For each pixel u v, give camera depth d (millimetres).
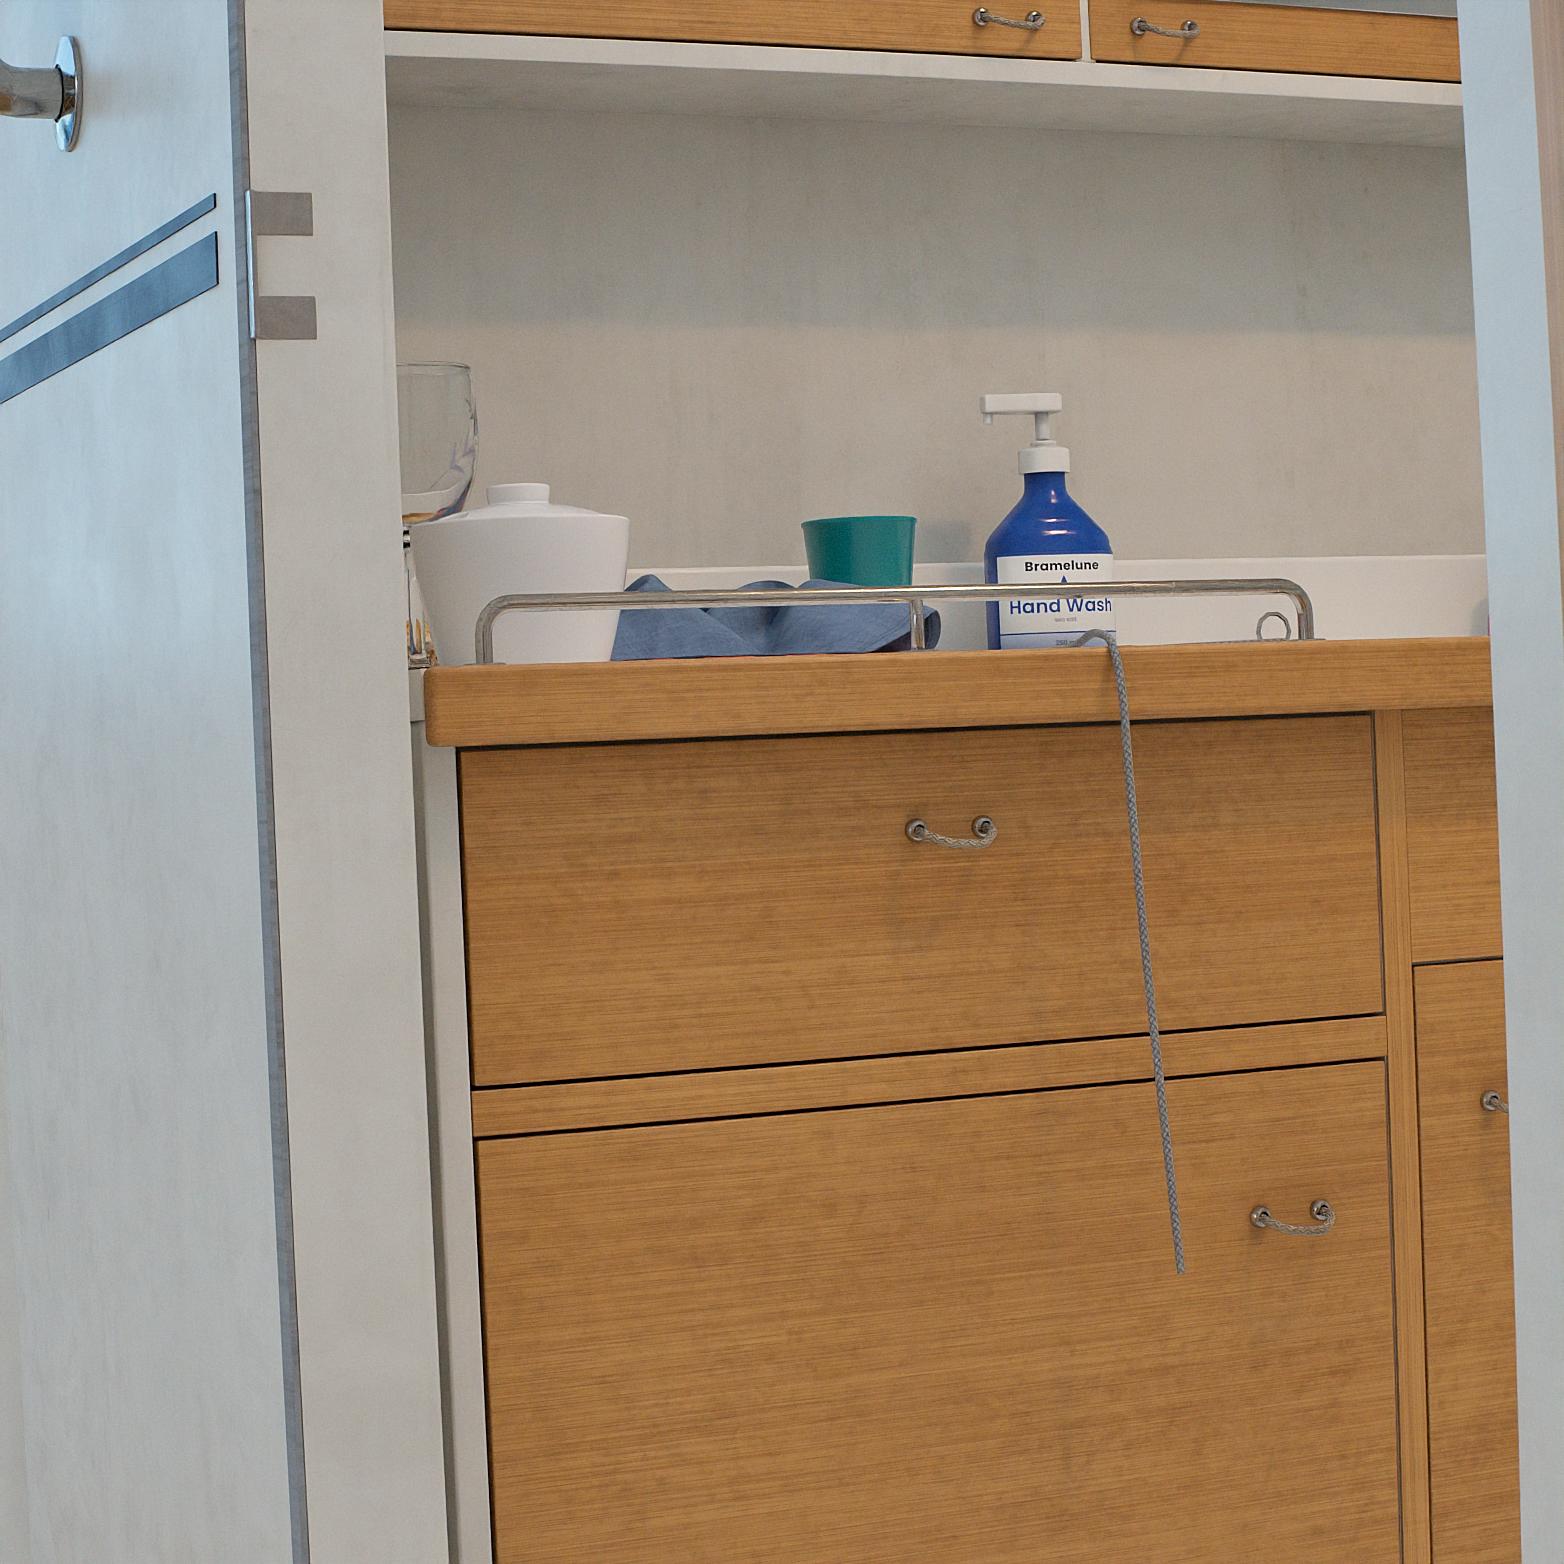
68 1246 1820
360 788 1450
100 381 1682
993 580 2130
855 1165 1657
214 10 1478
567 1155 1599
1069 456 2240
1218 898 1738
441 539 1658
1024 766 1696
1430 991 1788
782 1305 1640
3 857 1927
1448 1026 1792
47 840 1824
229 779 1496
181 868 1575
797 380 2165
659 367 2128
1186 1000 1730
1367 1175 1771
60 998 1811
